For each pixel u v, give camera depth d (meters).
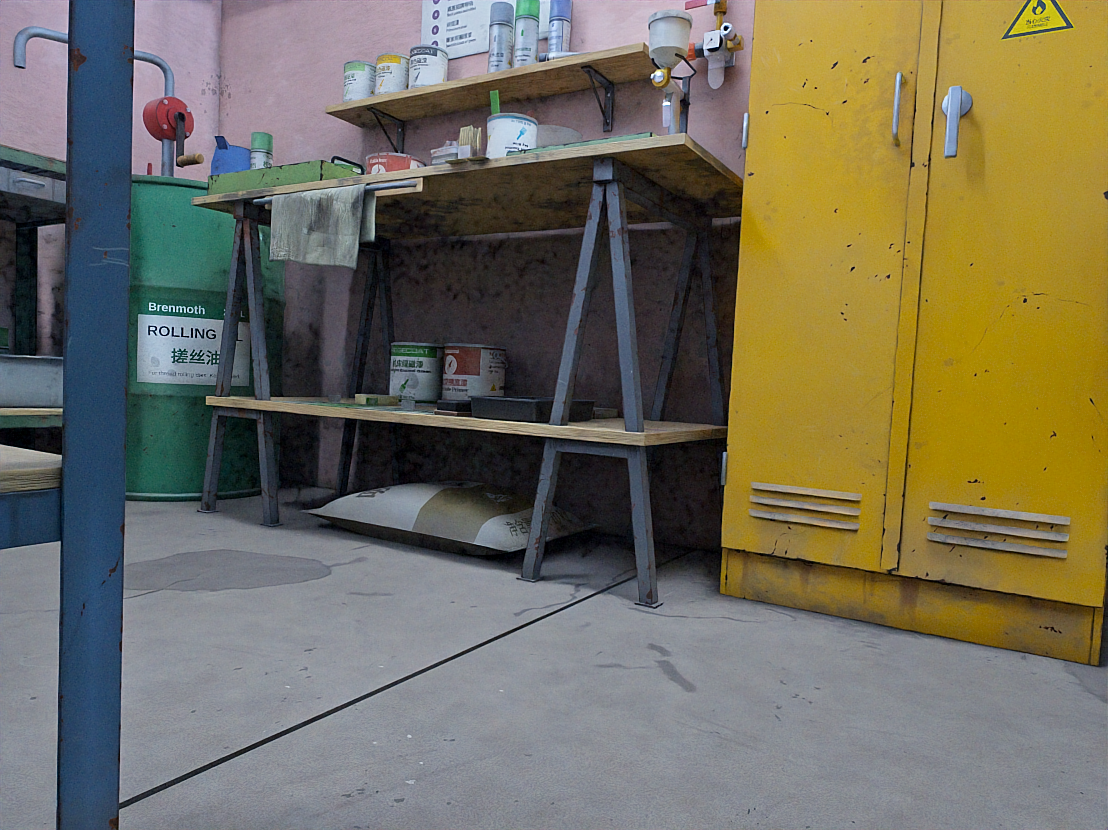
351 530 1.864
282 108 2.583
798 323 1.347
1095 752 0.864
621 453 1.368
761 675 1.047
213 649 1.041
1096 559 1.132
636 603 1.353
